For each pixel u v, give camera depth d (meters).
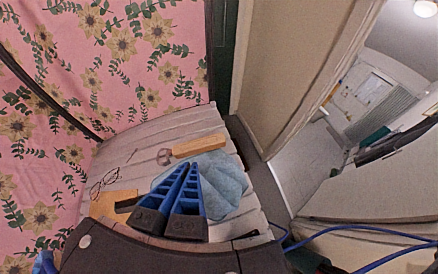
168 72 0.174
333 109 1.553
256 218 0.117
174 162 0.185
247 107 1.121
